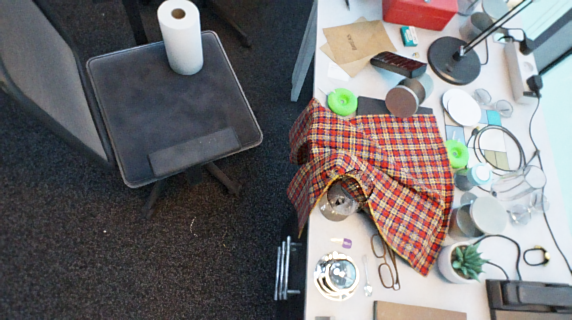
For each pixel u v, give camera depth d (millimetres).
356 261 840
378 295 821
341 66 1032
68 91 915
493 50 1165
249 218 1574
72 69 1033
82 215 1459
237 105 1243
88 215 1463
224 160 1648
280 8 2025
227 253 1505
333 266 771
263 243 1546
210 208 1559
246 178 1636
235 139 968
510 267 904
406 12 1082
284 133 1751
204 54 1286
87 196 1488
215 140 956
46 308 1324
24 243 1386
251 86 1812
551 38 1500
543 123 1092
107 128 1144
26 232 1401
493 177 987
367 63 1055
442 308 837
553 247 946
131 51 1247
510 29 1190
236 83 1285
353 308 802
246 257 1513
